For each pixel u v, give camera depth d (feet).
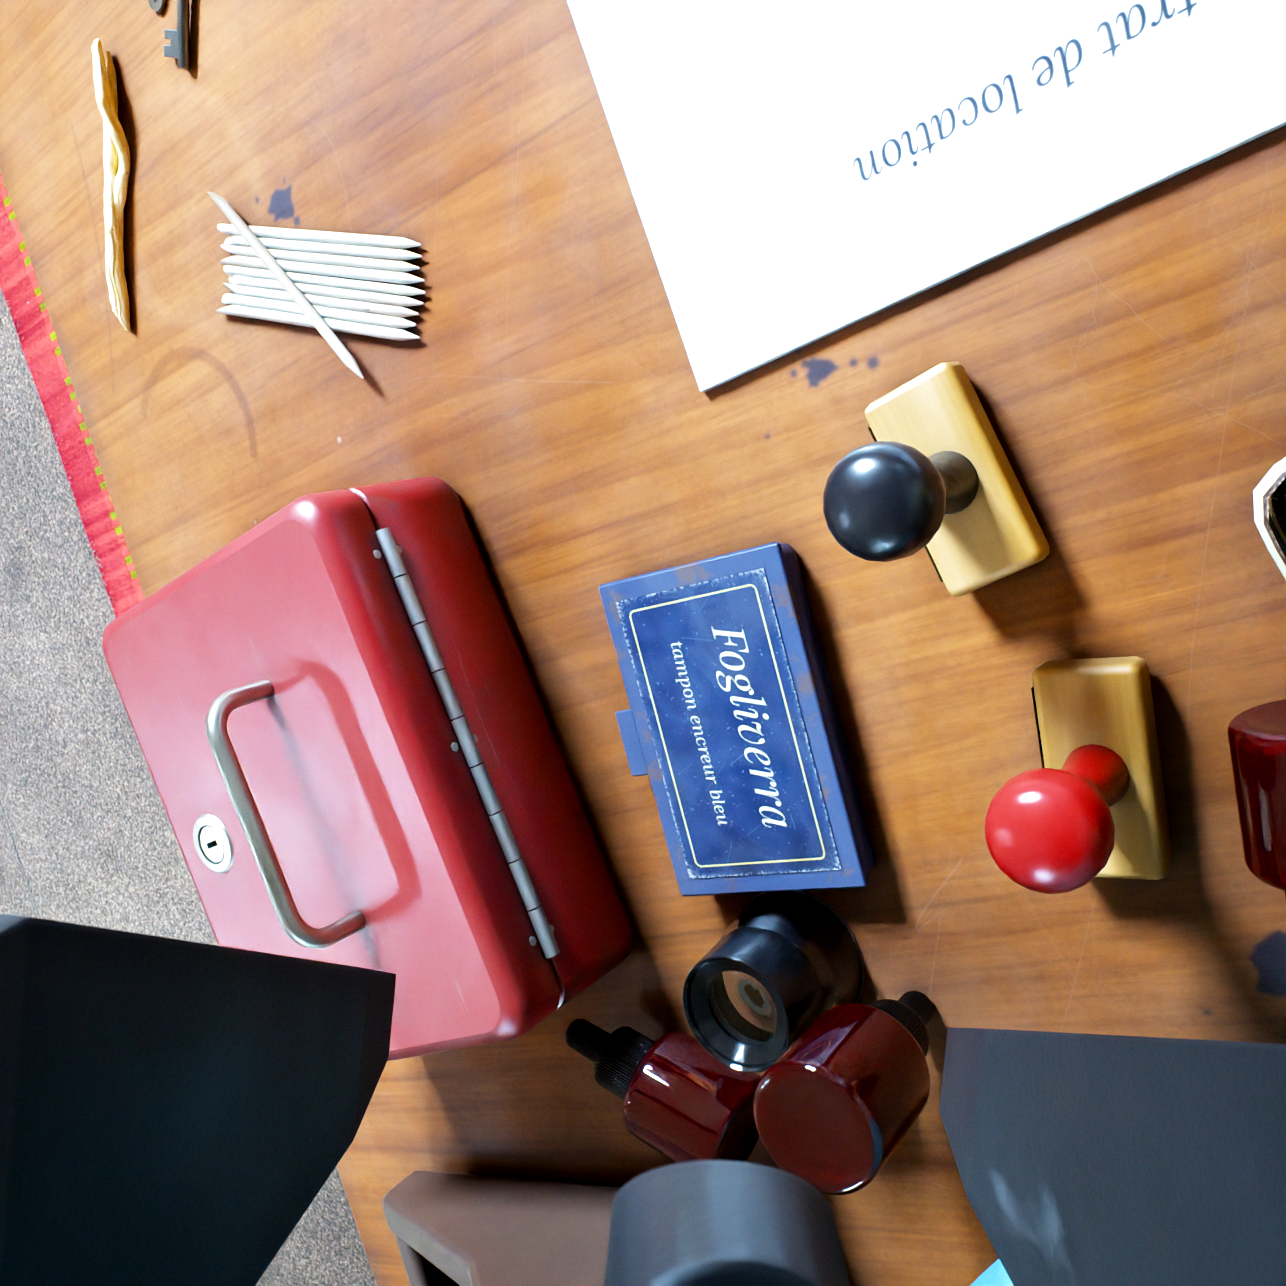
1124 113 1.026
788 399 1.262
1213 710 1.093
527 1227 1.557
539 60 1.346
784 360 1.256
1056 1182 0.363
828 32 1.151
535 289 1.411
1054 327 1.102
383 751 1.362
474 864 1.351
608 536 1.425
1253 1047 0.281
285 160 1.590
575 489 1.438
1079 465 1.115
